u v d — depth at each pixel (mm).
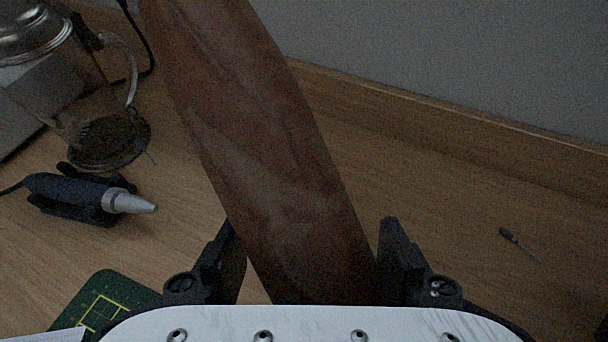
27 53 245
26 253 302
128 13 399
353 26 310
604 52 235
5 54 239
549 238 306
